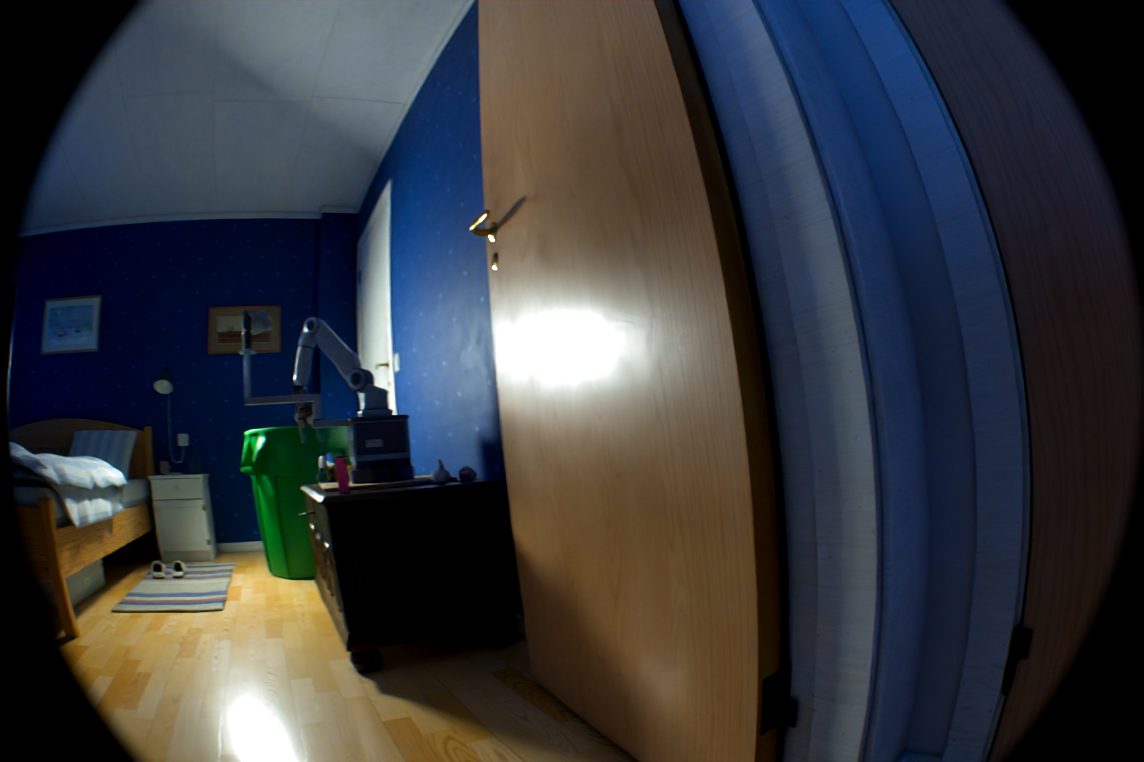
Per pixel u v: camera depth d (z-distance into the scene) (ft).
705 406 1.984
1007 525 1.391
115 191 7.779
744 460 1.802
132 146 6.667
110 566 6.808
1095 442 1.096
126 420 8.769
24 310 7.001
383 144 9.735
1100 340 1.074
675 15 2.053
